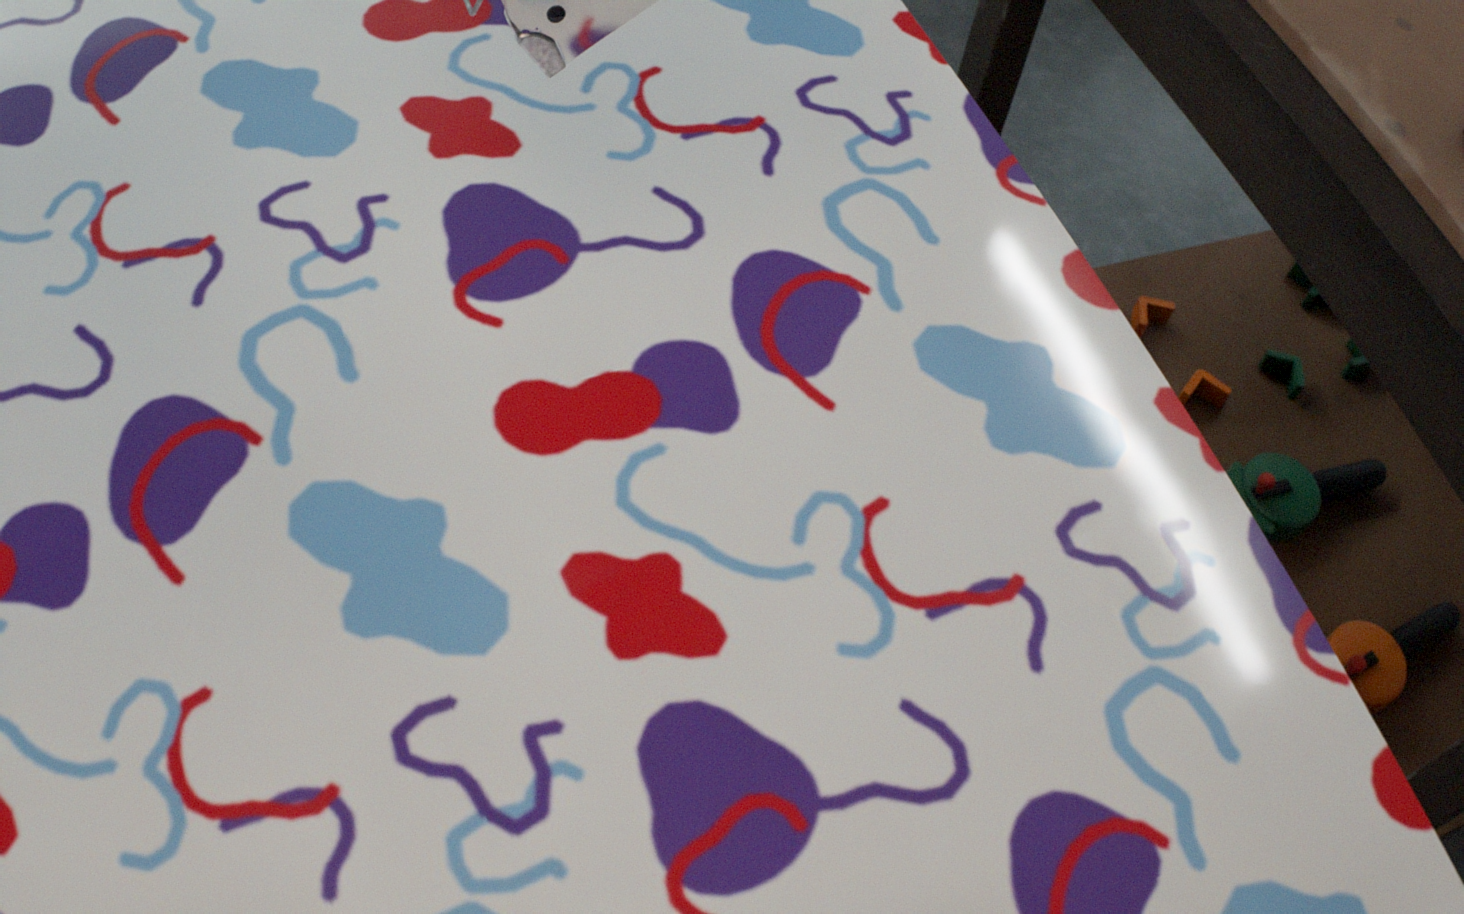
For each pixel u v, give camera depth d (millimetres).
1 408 585
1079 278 688
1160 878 512
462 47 747
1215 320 1475
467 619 550
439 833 499
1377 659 1199
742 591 569
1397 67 726
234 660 529
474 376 619
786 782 524
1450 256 671
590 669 543
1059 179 1867
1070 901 505
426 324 633
